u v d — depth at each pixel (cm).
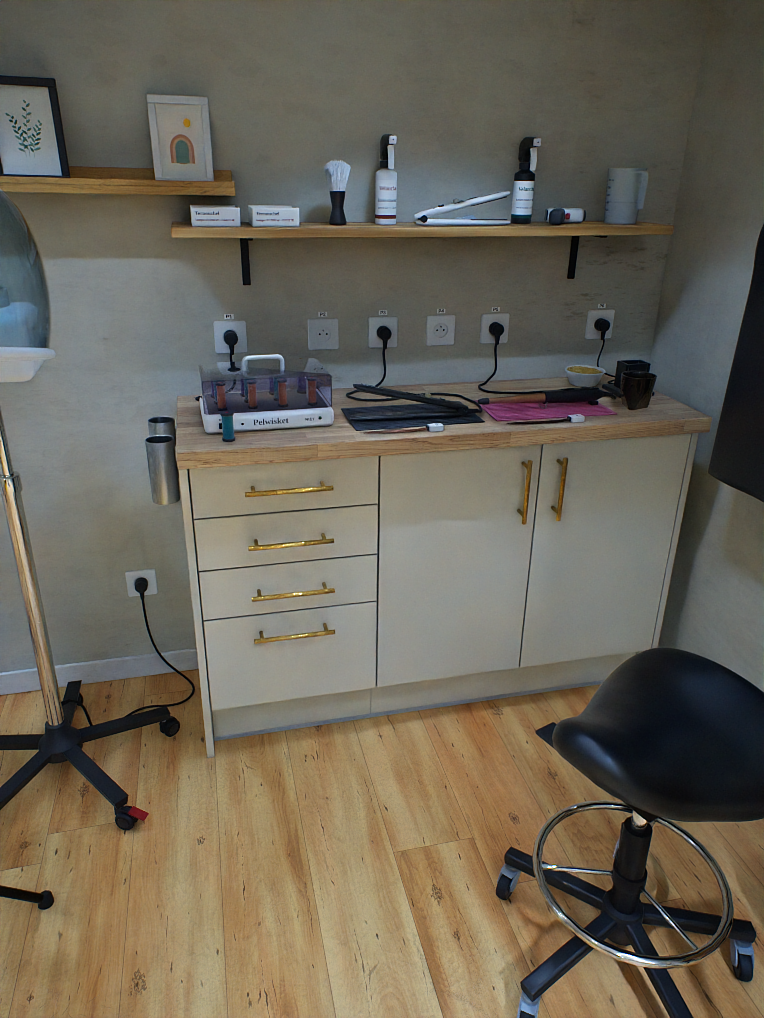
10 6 162.5
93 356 193.5
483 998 145.1
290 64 178.2
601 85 196.3
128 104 173.9
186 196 183.9
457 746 206.6
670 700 133.5
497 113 193.0
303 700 209.1
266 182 186.8
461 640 205.5
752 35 182.0
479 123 192.9
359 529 184.5
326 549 184.6
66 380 194.3
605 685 144.8
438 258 203.9
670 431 189.4
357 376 211.7
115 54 169.7
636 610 215.7
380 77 183.6
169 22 169.7
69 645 224.1
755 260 169.7
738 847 178.1
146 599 224.0
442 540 191.3
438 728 213.1
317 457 170.2
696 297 208.0
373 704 215.4
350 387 212.5
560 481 188.3
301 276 197.5
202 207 171.2
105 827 180.5
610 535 203.0
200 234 169.5
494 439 178.8
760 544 191.7
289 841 177.2
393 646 201.0
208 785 192.7
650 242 216.3
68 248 182.6
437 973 149.3
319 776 195.8
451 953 153.0
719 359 200.9
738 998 146.5
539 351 221.6
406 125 189.1
